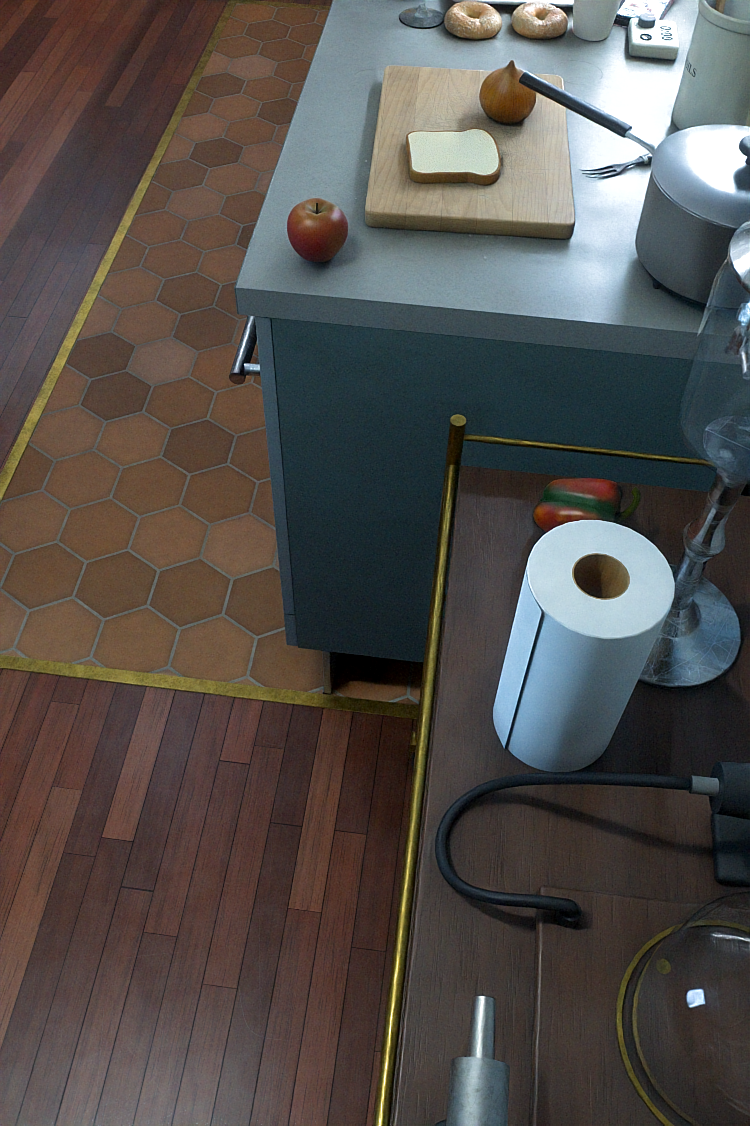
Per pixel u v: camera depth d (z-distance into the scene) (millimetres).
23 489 2111
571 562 758
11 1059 1448
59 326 2428
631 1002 765
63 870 1621
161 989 1513
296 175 1251
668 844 859
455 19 1469
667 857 852
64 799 1695
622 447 1237
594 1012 760
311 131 1314
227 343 2402
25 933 1558
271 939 1562
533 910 823
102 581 1971
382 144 1258
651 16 1462
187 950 1549
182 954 1545
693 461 1082
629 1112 719
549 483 1037
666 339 1097
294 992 1515
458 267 1144
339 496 1379
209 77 3173
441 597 1015
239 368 1319
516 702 841
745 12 1283
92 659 1863
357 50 1452
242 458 2177
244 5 3485
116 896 1597
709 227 1015
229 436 2216
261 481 2138
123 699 1813
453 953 800
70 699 1811
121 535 2042
